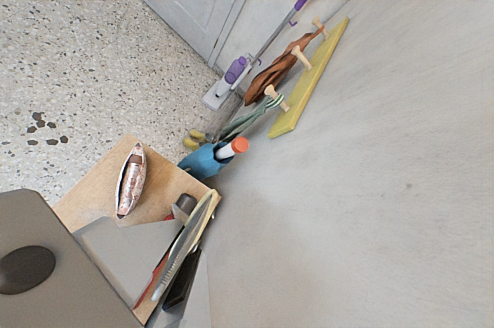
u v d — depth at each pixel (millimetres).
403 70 245
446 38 221
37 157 1008
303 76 555
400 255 128
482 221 108
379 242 143
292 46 701
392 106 221
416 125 180
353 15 607
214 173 496
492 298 90
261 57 1291
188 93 1486
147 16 1405
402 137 184
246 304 207
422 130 172
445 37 223
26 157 988
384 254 136
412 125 184
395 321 111
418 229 129
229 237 331
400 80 238
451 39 214
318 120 344
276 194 299
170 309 62
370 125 230
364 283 134
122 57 1283
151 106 1334
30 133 1007
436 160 147
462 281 101
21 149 982
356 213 172
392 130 199
